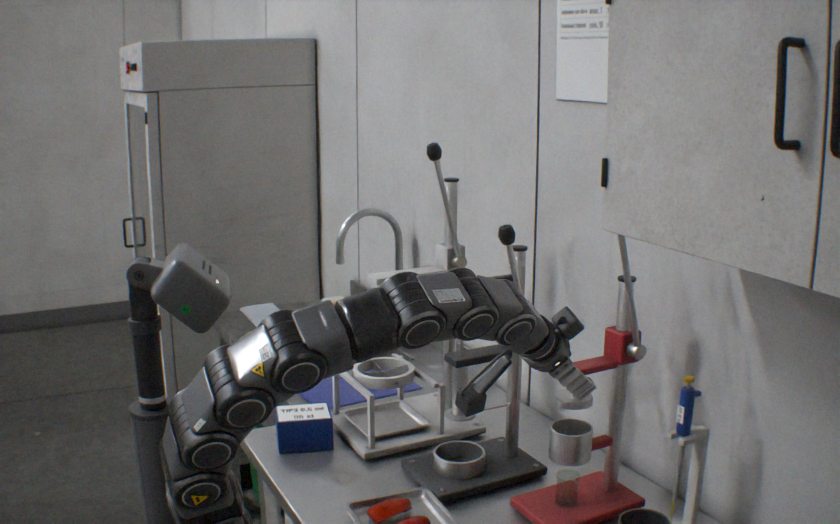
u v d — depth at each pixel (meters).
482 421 1.906
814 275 0.902
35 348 4.925
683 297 1.491
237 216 3.054
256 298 3.155
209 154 2.957
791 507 1.282
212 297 0.773
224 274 0.849
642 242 1.580
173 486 0.703
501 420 1.910
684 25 1.045
